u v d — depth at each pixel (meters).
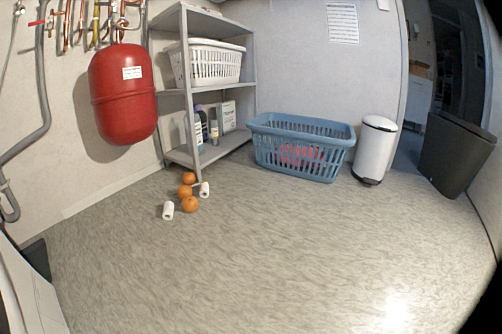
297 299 0.301
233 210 0.664
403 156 0.899
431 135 0.531
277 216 0.611
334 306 0.248
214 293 0.347
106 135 0.502
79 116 0.569
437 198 0.405
